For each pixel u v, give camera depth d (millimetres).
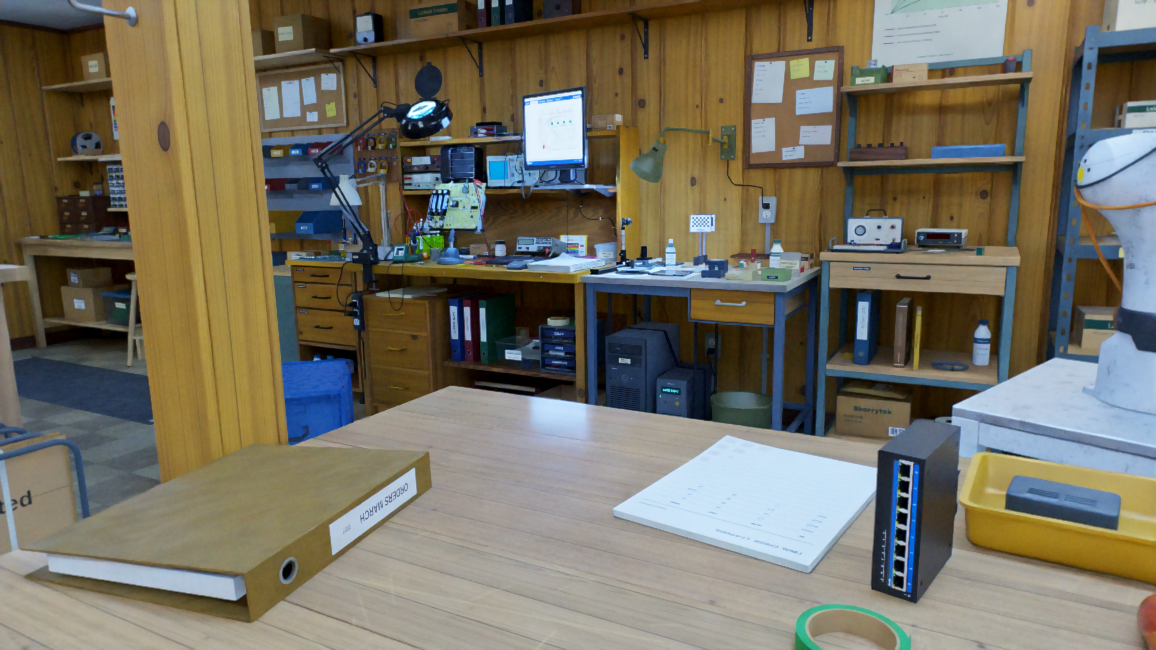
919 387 3136
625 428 1098
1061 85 2738
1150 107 2379
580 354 3057
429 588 667
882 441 2814
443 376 3521
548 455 993
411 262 3490
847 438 2854
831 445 1012
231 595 631
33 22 5318
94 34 5436
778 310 2602
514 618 618
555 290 3915
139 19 899
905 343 2721
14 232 5378
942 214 2991
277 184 4600
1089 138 2367
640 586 665
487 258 3590
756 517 778
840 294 3228
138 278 985
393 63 4183
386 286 3965
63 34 5573
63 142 5617
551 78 3726
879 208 3102
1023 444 1046
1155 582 650
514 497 860
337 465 860
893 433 2825
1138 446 944
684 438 1050
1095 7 2656
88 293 5305
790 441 1031
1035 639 579
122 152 957
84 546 688
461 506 838
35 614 639
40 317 5475
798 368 3367
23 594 672
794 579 671
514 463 966
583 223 3554
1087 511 709
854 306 3208
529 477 919
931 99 2944
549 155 3181
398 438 1072
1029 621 603
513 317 3607
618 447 1019
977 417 1086
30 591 677
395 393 3576
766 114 3246
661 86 3462
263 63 4464
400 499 827
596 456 986
